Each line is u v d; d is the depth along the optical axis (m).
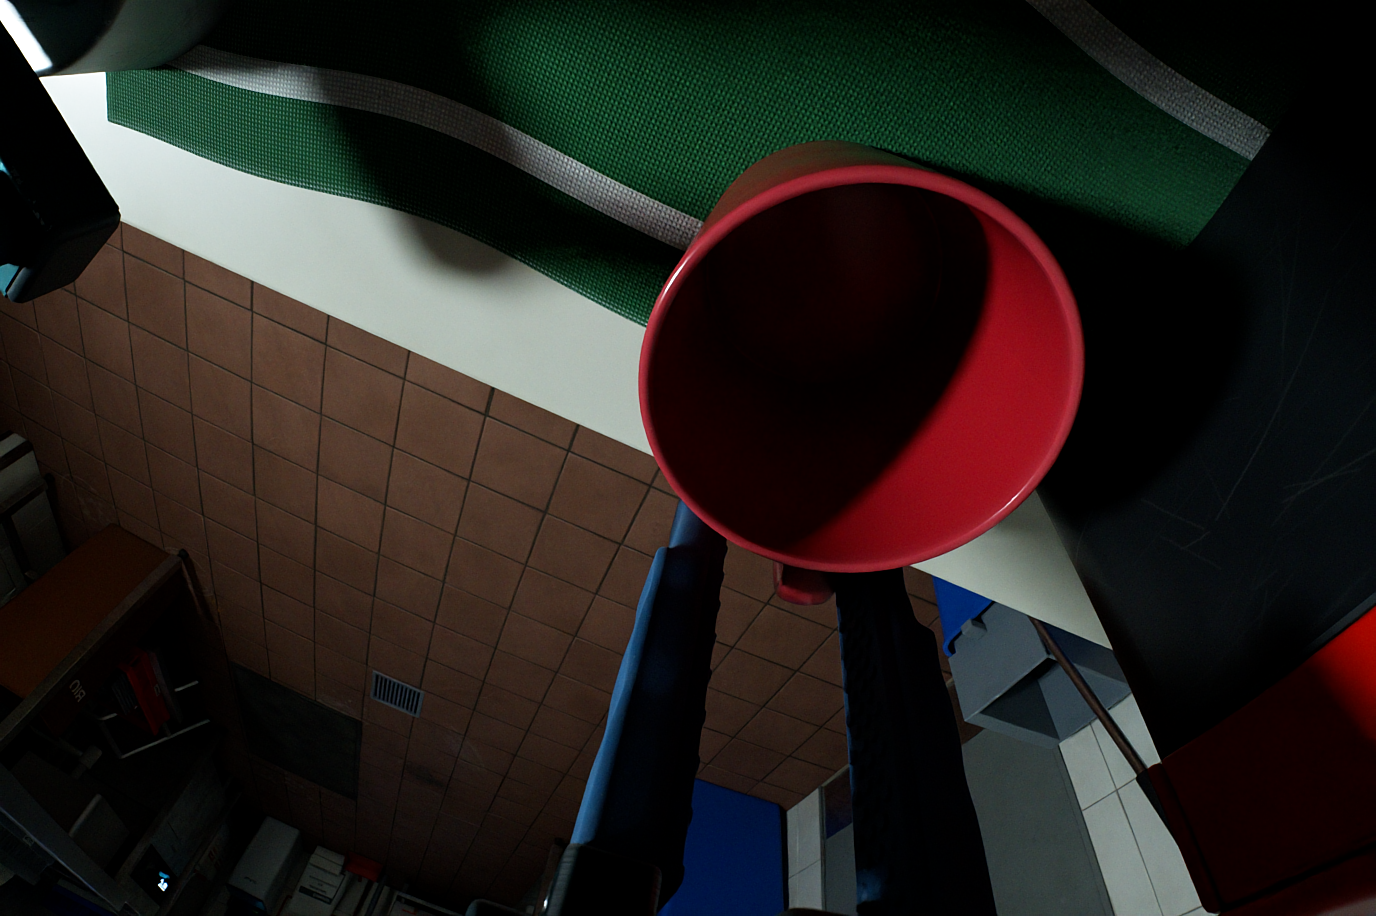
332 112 0.181
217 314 1.286
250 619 1.934
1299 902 0.072
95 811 1.689
